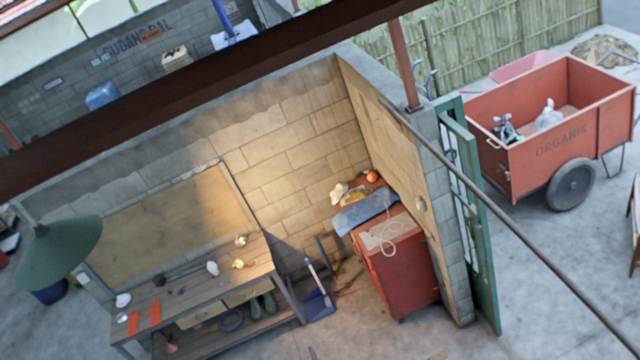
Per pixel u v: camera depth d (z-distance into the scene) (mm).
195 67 511
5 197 511
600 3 6421
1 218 7220
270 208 4103
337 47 3595
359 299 4228
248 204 4012
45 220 3510
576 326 3342
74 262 1173
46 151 499
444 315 3812
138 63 8416
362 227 3590
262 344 4177
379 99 2573
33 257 1180
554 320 3443
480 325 3631
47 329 5291
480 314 3641
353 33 541
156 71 8598
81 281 3846
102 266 3863
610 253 3709
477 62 6400
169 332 4373
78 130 501
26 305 5812
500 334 3433
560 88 4629
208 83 512
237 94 3507
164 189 3679
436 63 6217
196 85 511
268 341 4183
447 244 3094
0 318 5777
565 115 4645
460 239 3105
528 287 3744
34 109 8218
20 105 8095
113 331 3744
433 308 3900
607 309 3352
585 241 3887
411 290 3693
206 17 8372
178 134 3496
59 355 4878
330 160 4032
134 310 3858
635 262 3365
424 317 3861
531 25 6343
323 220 4355
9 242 7145
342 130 3913
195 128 3513
